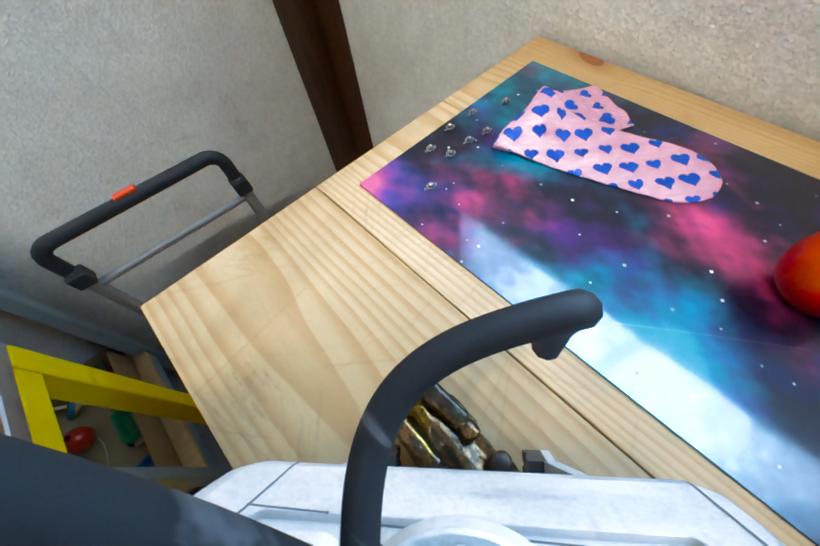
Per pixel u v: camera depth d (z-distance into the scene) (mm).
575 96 364
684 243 267
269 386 235
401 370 50
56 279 725
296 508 117
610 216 285
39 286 711
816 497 183
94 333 801
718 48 327
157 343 1012
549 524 108
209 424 226
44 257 566
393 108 801
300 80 835
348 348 245
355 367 238
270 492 128
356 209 311
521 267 267
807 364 217
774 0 284
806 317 231
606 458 200
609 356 228
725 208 281
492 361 233
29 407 257
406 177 325
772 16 290
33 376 280
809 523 178
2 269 651
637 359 225
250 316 264
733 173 299
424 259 279
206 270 289
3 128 544
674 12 334
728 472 191
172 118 696
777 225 269
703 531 104
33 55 521
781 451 194
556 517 112
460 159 332
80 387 324
